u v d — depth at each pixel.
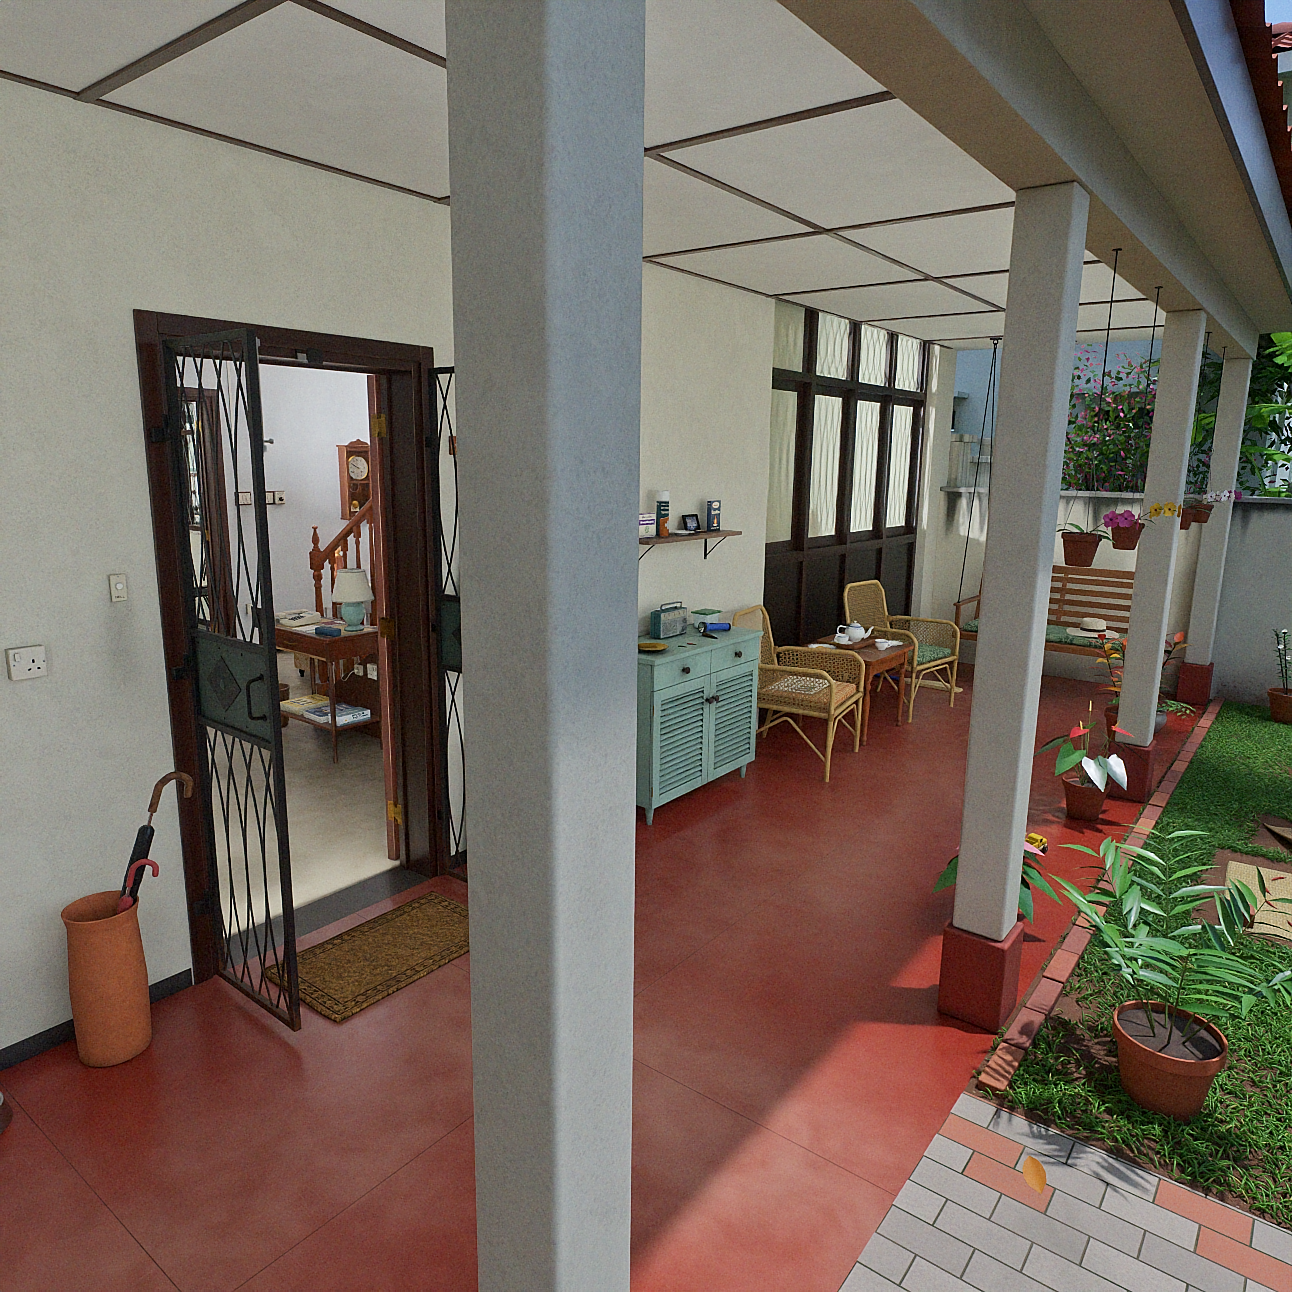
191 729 2.914
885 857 4.099
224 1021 2.852
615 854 1.147
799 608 6.351
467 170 0.978
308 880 3.795
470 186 0.978
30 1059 2.662
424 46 2.116
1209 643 6.687
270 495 7.822
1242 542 6.665
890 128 2.594
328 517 8.318
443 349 3.524
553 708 1.023
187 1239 2.064
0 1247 2.036
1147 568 4.639
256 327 2.911
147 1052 2.700
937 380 7.581
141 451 2.698
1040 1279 1.997
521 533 1.008
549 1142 1.134
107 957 2.579
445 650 3.592
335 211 3.091
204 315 2.791
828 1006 2.979
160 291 2.682
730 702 5.106
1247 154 2.750
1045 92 2.056
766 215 3.549
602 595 1.060
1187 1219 2.161
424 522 3.559
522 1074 1.147
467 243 0.994
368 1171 2.267
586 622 1.044
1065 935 3.418
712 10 1.924
